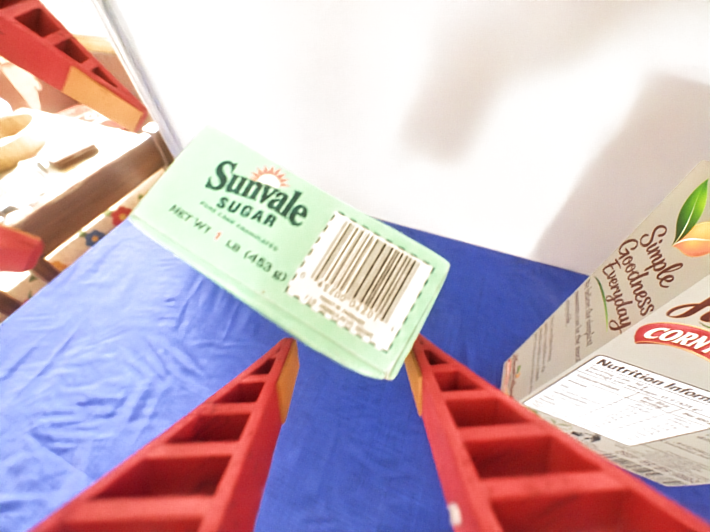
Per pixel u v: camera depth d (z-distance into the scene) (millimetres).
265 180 92
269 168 94
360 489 330
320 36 384
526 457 66
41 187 765
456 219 518
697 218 156
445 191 485
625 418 258
